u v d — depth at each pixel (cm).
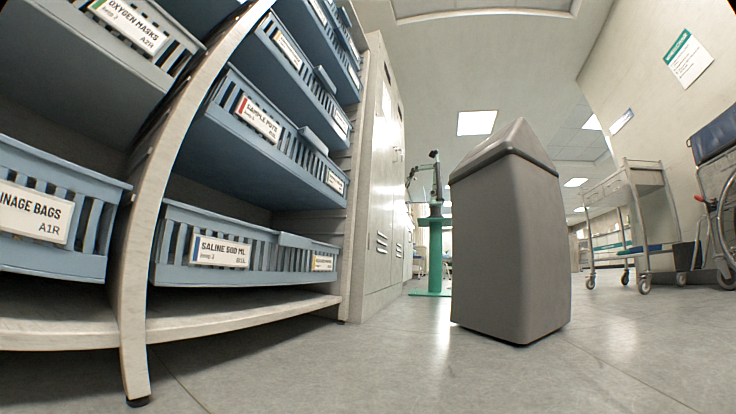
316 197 65.8
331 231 79.6
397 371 36.1
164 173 19.0
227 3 23.9
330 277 67.2
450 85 207.8
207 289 47.1
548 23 99.9
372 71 105.1
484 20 120.6
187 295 36.1
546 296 45.8
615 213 499.3
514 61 153.5
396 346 50.4
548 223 52.7
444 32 142.6
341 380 31.5
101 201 12.6
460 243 73.5
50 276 6.4
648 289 53.6
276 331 53.1
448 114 259.0
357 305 73.9
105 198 13.1
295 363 35.9
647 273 56.0
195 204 56.8
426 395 26.8
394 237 131.2
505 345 44.6
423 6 128.9
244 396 21.5
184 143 32.4
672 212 56.3
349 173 83.8
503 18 112.8
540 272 46.5
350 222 77.6
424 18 134.5
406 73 199.9
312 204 74.2
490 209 61.0
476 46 149.7
